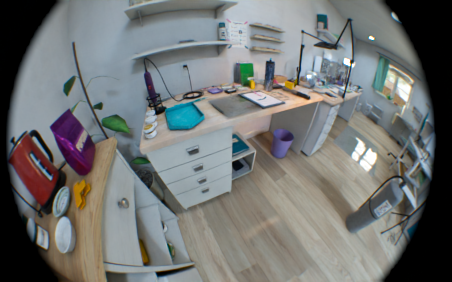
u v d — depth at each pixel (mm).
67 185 166
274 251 624
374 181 769
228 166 774
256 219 850
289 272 462
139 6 317
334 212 727
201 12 613
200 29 703
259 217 860
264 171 1217
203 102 744
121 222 231
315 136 1117
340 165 1117
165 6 427
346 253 381
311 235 645
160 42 650
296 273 439
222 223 848
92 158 243
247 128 1536
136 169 1154
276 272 489
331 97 899
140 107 858
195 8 558
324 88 1162
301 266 471
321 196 891
